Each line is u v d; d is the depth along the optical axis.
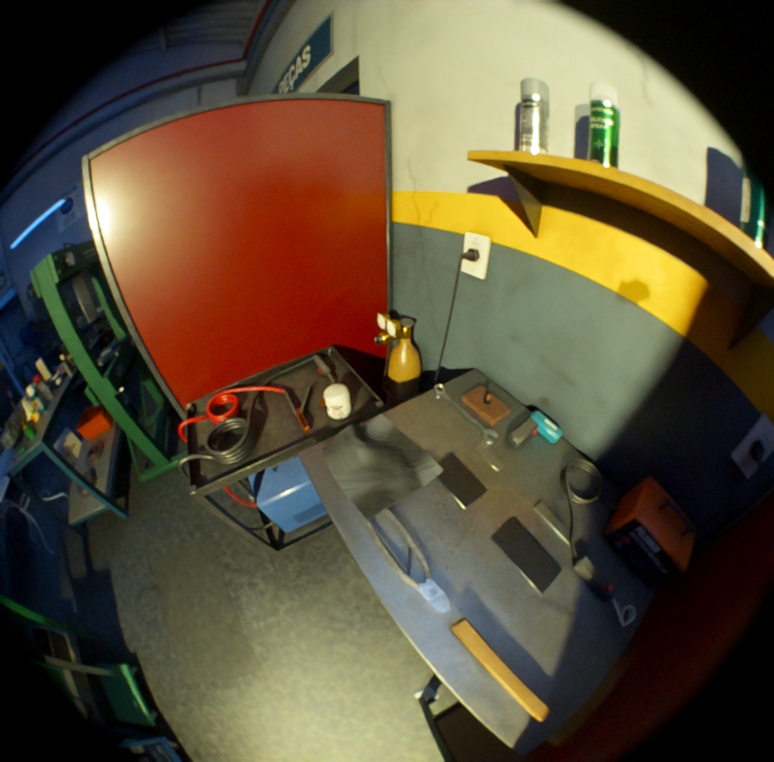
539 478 0.510
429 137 0.498
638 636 0.193
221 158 0.418
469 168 0.475
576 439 0.558
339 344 1.079
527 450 0.569
